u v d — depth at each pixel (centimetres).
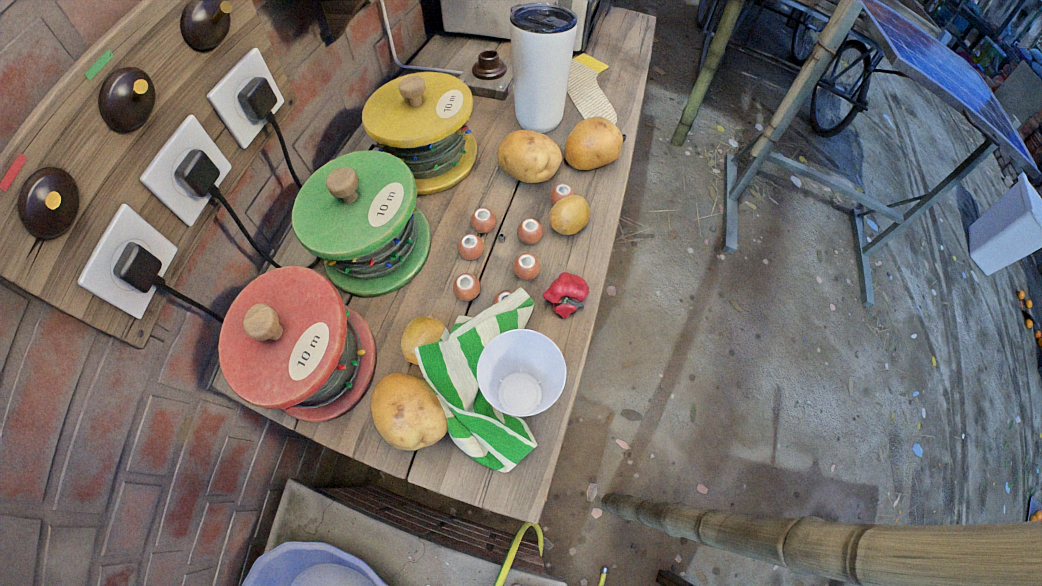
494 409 41.1
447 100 46.2
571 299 44.5
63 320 22.1
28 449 18.3
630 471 114.0
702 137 168.6
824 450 114.5
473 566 59.5
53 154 16.1
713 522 45.6
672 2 228.0
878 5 70.4
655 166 159.6
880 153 177.8
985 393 119.4
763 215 152.0
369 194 40.4
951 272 146.5
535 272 46.4
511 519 108.5
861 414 119.0
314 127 51.6
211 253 40.5
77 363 24.1
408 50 68.1
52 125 15.1
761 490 110.4
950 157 189.2
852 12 65.6
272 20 35.3
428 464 40.1
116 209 23.8
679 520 56.0
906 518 101.7
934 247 152.1
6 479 15.3
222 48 28.5
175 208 30.0
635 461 115.1
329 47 47.3
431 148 46.7
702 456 115.4
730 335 131.0
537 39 41.9
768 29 225.3
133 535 31.4
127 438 31.4
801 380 124.6
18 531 15.6
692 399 122.5
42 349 20.0
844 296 138.1
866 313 135.3
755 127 174.4
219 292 43.5
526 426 41.7
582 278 45.5
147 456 34.4
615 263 140.9
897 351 128.7
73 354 23.6
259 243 48.9
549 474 40.0
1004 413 114.5
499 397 42.9
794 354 128.4
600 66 65.2
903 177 171.5
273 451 62.8
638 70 65.9
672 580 90.8
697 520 50.2
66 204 17.5
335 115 55.2
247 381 32.4
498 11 61.4
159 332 34.9
